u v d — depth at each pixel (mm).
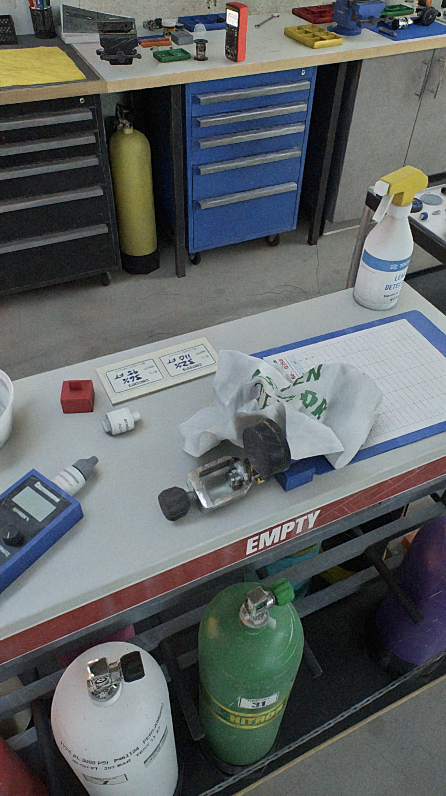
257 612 890
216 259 2945
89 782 913
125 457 695
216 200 2583
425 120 2838
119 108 2389
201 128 2357
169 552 607
